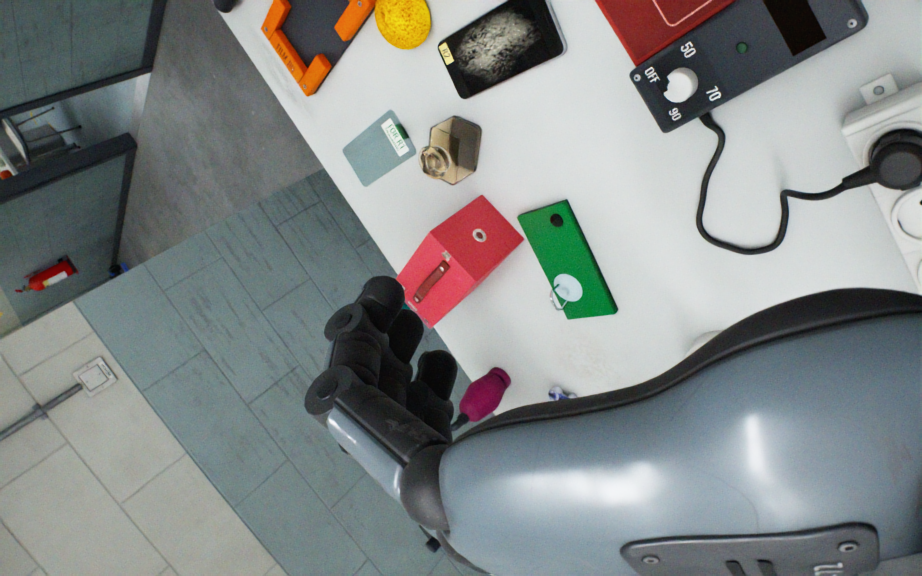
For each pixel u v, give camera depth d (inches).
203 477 60.06
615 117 20.10
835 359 2.73
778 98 16.21
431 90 25.07
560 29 19.41
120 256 218.13
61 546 50.39
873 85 14.31
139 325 60.44
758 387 2.89
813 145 16.26
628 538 3.43
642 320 24.37
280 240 73.84
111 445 55.51
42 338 54.32
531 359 30.88
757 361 2.96
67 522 51.25
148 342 60.54
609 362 27.08
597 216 23.00
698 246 20.69
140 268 62.12
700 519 3.15
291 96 32.08
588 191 22.63
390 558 70.45
